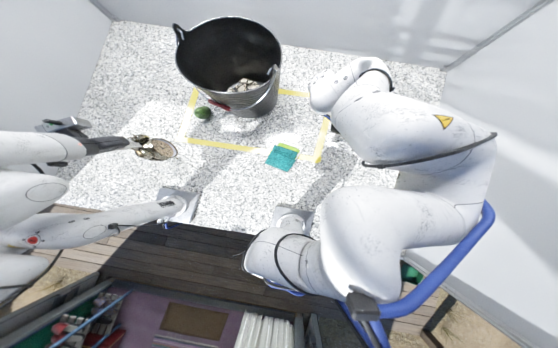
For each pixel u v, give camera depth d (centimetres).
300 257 19.9
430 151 10.7
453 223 12.0
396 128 10.6
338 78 25.9
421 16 45.4
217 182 59.4
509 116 39.2
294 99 61.4
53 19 49.6
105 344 127.9
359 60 23.6
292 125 60.8
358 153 14.9
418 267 49.9
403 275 144.6
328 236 11.0
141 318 142.3
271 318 136.9
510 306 30.9
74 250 145.4
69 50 54.4
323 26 52.8
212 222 58.5
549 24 36.6
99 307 127.8
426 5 42.6
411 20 46.8
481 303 35.0
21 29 45.0
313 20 51.3
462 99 52.6
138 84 61.5
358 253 8.8
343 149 60.3
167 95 61.3
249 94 40.2
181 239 146.2
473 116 47.6
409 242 10.0
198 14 55.5
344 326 142.5
